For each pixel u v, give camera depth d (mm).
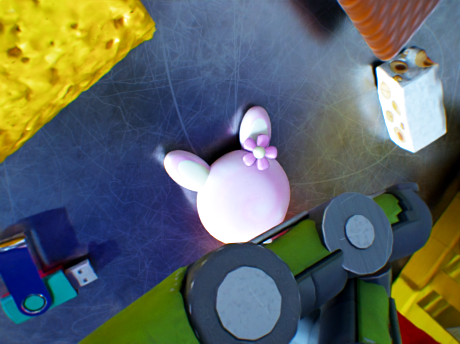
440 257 323
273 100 260
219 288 82
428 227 109
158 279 280
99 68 158
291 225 104
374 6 214
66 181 235
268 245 98
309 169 289
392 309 113
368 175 309
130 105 232
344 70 270
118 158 240
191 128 249
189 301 81
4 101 140
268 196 253
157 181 254
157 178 253
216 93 246
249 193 249
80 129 227
